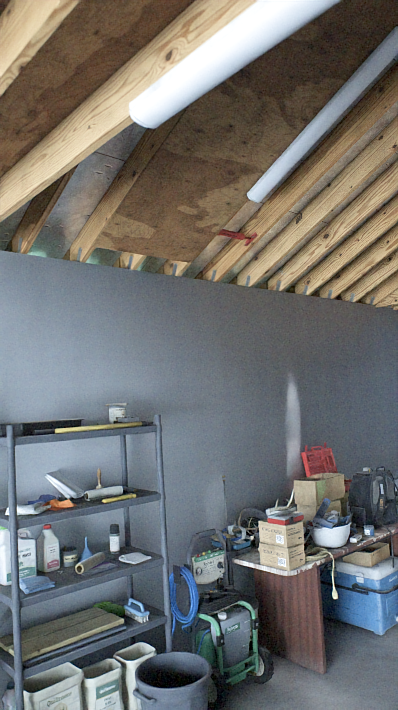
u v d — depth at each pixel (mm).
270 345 4666
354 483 4307
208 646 3303
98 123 1852
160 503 3119
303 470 4789
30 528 3079
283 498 4570
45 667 2554
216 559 3505
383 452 5723
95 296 3537
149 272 3860
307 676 3422
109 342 3572
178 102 1551
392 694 3150
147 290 3830
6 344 3101
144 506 3619
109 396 3528
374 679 3332
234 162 3146
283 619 3690
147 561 3028
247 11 1267
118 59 1711
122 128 1791
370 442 5572
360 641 3864
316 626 3483
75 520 3272
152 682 2875
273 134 3053
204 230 3629
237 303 4443
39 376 3216
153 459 3710
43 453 3181
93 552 3329
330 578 4212
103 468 3441
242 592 4137
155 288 3881
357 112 3334
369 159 3717
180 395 3931
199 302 4157
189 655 2931
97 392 3470
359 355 5605
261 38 1292
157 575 3629
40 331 3251
